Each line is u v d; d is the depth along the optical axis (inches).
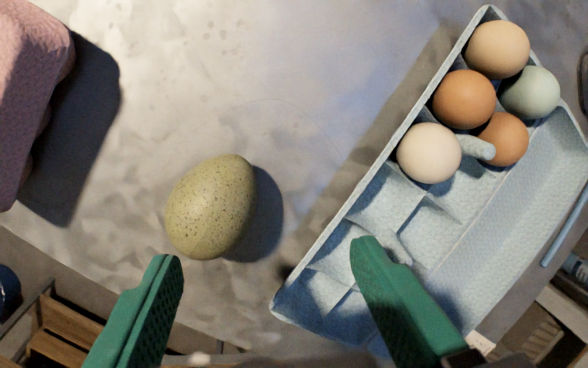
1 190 6.03
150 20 6.91
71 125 7.51
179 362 18.06
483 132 7.42
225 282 9.80
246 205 7.07
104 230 8.70
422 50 7.99
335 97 8.21
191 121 7.98
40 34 4.84
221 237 6.79
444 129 6.82
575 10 7.82
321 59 7.82
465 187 9.01
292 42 7.58
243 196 6.97
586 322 33.45
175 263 4.71
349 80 8.09
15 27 4.27
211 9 7.04
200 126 8.06
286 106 8.15
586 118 9.41
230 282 9.82
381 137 8.75
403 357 3.00
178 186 6.94
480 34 6.41
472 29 6.56
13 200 6.61
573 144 8.71
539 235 9.46
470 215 8.48
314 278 9.95
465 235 8.65
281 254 9.67
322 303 9.58
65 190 8.11
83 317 44.48
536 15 7.83
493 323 12.54
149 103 7.66
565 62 8.51
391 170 7.96
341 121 8.46
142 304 3.49
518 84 6.88
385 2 7.42
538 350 48.90
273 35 7.47
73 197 8.22
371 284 4.16
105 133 7.75
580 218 11.18
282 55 7.68
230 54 7.51
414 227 9.76
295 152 8.62
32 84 5.28
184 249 6.90
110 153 7.96
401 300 3.41
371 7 7.44
